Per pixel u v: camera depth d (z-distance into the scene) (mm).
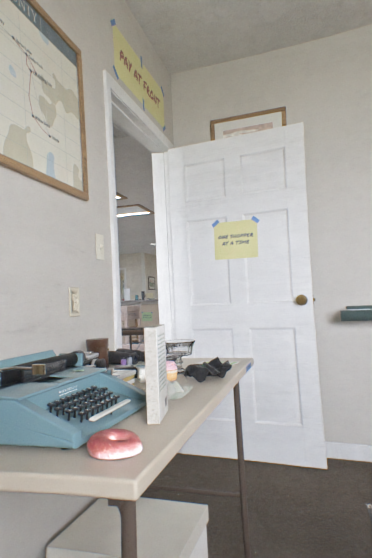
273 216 2625
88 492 615
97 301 1835
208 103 2995
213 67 2996
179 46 2774
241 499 1622
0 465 687
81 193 1725
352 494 2189
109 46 2137
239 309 2674
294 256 2565
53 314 1526
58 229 1591
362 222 2666
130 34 2410
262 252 2638
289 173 2597
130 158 4753
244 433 2635
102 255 1893
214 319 2730
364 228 2661
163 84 2917
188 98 3041
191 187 2828
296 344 2573
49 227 1538
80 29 1872
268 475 2424
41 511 1420
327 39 2781
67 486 625
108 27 2143
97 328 1821
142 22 2539
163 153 2943
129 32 2399
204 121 2998
